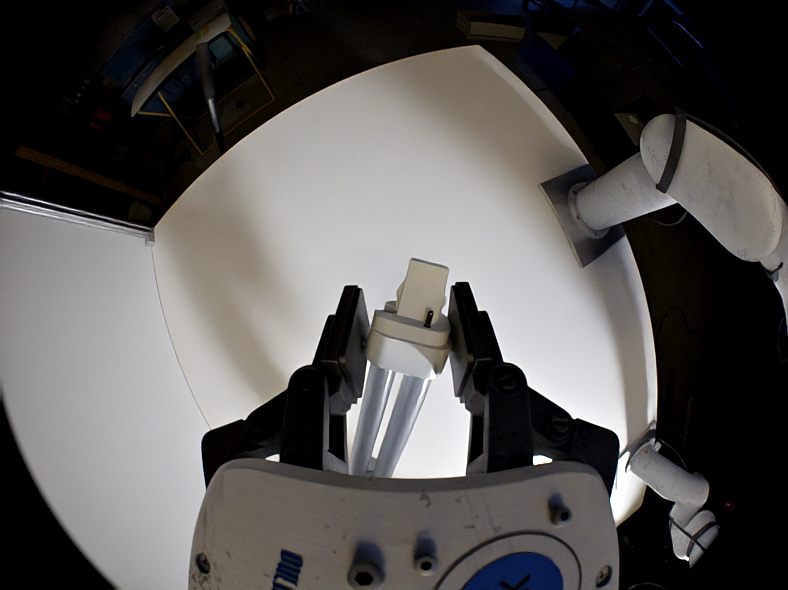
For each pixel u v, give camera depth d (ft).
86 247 0.690
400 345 0.271
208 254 1.385
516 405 0.166
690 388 3.340
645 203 0.617
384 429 1.271
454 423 1.239
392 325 0.275
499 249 1.232
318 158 1.322
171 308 1.421
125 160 5.450
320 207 1.315
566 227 1.164
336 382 0.222
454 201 1.254
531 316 1.212
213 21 1.643
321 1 4.302
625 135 3.763
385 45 4.384
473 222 1.245
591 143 3.916
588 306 1.176
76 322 0.532
